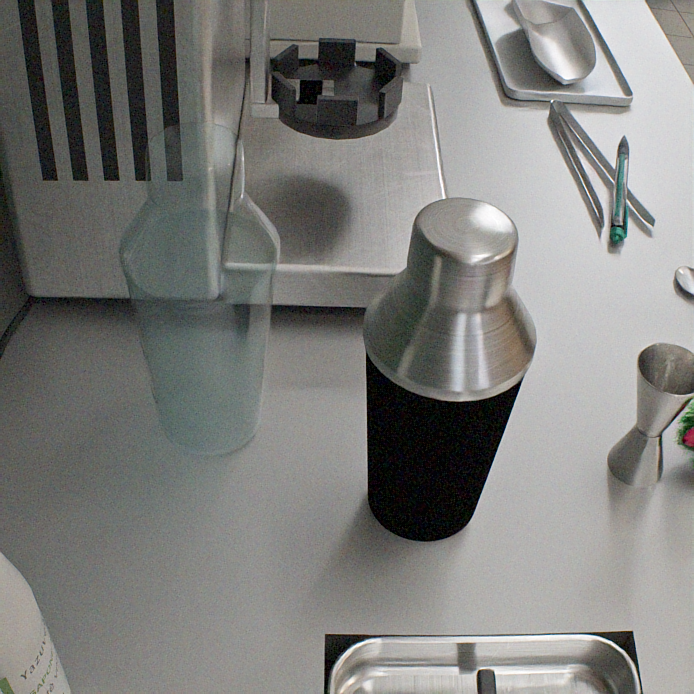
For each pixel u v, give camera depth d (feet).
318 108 2.263
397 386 1.627
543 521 1.979
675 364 1.948
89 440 2.088
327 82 2.437
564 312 2.414
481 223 1.532
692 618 1.817
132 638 1.766
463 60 3.278
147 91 1.919
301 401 2.186
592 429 2.153
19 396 2.167
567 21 3.418
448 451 1.703
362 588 1.862
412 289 1.581
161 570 1.873
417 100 2.765
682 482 2.054
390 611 1.828
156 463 2.053
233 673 1.726
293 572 1.882
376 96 2.397
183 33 1.830
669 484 2.049
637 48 3.436
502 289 1.539
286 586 1.860
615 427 2.159
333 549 1.922
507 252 1.496
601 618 1.820
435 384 1.579
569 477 2.059
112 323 2.336
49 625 1.774
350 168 2.517
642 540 1.948
